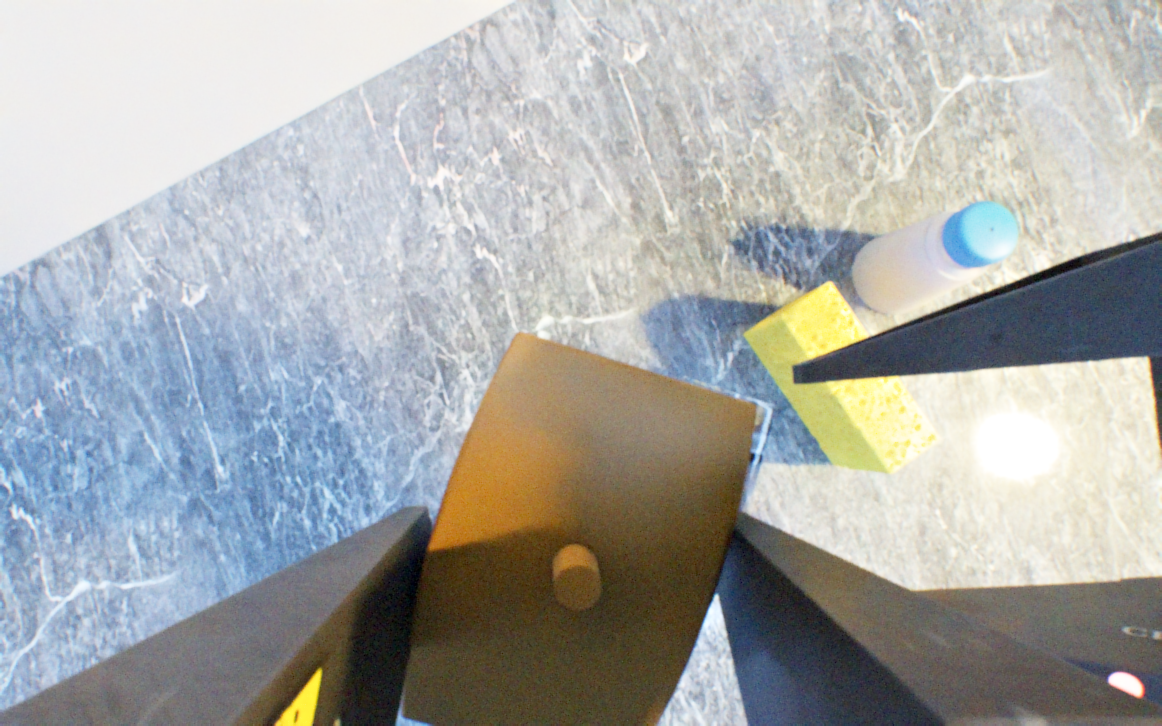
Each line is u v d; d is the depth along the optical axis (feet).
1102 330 0.356
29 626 1.415
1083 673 0.224
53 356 1.467
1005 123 1.560
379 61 1.495
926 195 1.540
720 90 1.552
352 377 1.476
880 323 1.511
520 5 1.561
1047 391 1.505
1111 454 1.496
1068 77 1.573
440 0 1.419
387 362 1.481
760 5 1.573
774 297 1.512
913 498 1.478
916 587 1.461
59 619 1.418
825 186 1.537
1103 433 1.500
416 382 1.478
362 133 1.526
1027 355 0.383
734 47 1.562
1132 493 1.489
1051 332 0.374
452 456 1.465
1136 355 0.346
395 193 1.515
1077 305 0.364
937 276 1.263
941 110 1.559
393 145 1.525
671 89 1.550
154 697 0.204
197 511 1.444
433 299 1.495
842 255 1.524
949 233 1.195
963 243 1.167
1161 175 1.556
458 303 1.495
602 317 1.499
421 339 1.487
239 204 1.505
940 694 0.209
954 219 1.187
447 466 1.463
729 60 1.559
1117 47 1.582
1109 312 0.354
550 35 1.556
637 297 1.505
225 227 1.500
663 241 1.518
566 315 1.498
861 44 1.570
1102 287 0.355
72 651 1.413
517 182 1.523
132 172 1.396
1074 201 1.546
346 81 1.497
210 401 1.465
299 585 0.307
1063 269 0.486
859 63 1.565
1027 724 0.194
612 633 0.429
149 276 1.487
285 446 1.460
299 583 0.310
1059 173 1.552
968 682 0.217
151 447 1.454
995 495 1.482
